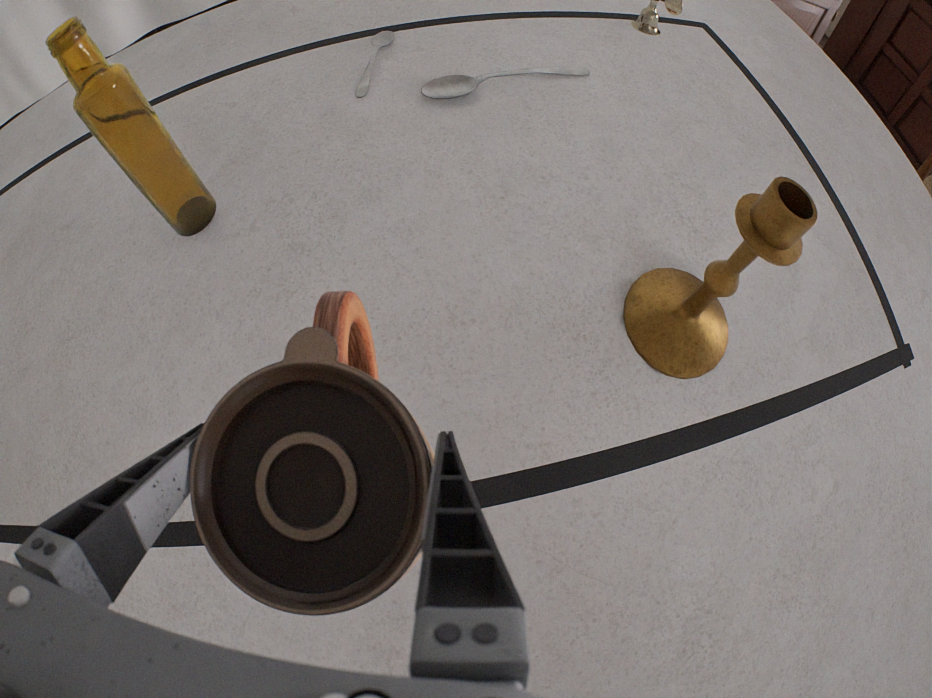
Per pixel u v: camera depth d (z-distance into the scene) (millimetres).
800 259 355
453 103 413
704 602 261
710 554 273
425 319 334
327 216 366
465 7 487
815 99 456
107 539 86
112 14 451
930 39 864
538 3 495
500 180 377
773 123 424
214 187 383
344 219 365
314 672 51
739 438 301
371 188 375
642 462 297
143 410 310
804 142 417
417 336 329
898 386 310
